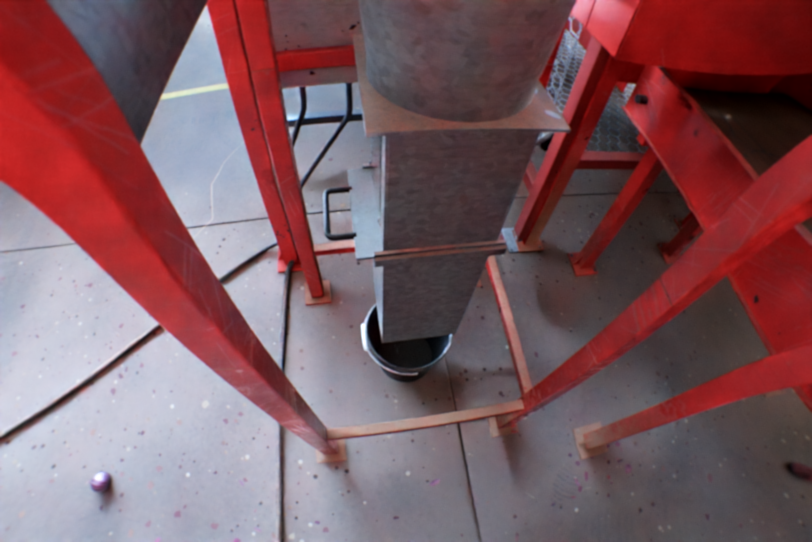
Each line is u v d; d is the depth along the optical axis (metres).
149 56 0.304
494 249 0.701
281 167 0.967
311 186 1.879
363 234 0.704
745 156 0.920
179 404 1.303
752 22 0.750
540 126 0.459
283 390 0.574
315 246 1.328
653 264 1.778
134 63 0.279
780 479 1.265
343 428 1.031
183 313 0.297
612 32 0.792
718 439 1.333
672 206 2.008
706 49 0.794
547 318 1.593
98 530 1.057
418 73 0.403
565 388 0.871
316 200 1.835
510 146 0.511
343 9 0.845
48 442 1.176
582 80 1.059
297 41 0.897
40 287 1.490
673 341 1.564
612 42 0.802
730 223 0.383
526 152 0.525
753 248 0.379
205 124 2.099
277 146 0.907
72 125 0.146
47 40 0.136
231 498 1.154
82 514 1.076
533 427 1.357
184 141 2.019
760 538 1.161
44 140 0.143
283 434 1.292
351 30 0.899
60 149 0.148
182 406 1.301
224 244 1.679
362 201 0.743
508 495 1.225
